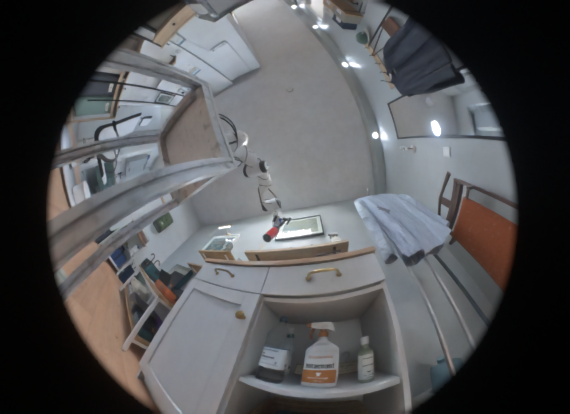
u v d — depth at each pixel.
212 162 0.241
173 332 0.162
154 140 0.256
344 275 0.345
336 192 1.860
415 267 0.430
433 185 0.445
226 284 0.434
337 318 0.388
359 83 0.755
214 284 0.442
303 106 1.320
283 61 0.840
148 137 0.208
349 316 0.372
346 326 0.371
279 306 0.361
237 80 1.116
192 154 0.330
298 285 0.372
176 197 0.388
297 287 0.365
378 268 0.302
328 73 0.872
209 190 2.270
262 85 1.181
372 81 0.518
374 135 1.156
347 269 0.363
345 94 1.041
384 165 1.318
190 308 0.304
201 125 0.275
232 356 0.140
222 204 2.360
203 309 0.309
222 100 1.354
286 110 1.397
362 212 0.626
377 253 0.755
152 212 0.269
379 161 1.319
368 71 0.422
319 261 0.438
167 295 0.357
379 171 1.388
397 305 0.318
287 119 1.472
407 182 0.875
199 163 0.201
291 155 1.738
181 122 0.267
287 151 1.719
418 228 0.314
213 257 1.154
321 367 0.116
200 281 0.460
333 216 1.535
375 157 1.325
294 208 2.122
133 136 0.128
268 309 0.372
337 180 1.771
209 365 0.092
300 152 1.692
